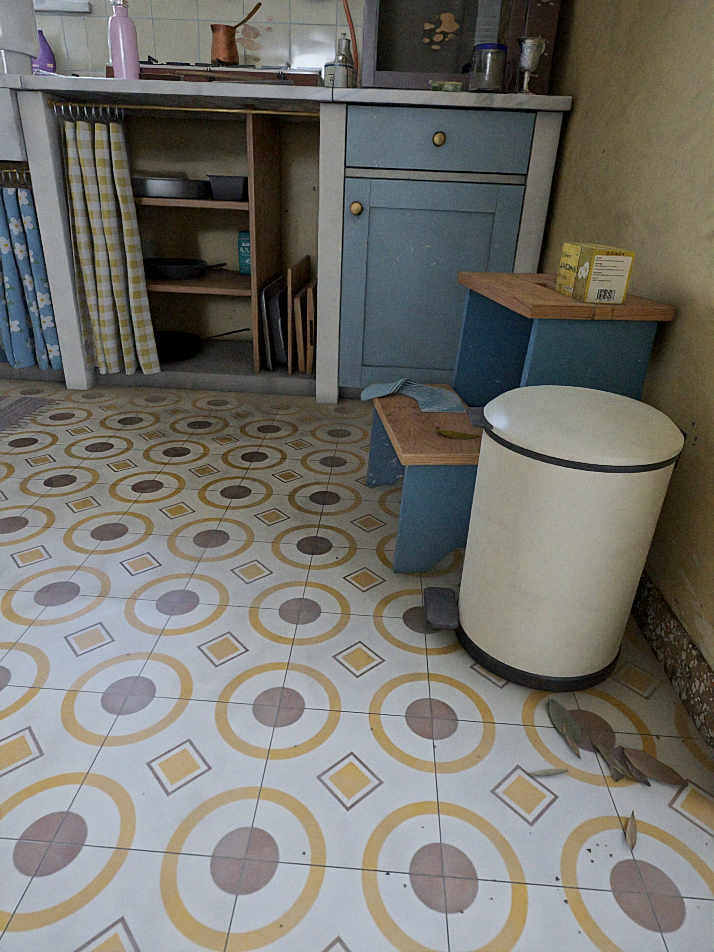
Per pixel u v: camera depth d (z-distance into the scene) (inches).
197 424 67.40
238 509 49.90
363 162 63.61
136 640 35.05
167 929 21.49
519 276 46.91
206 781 26.92
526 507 29.15
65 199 68.74
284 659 34.14
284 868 23.60
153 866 23.46
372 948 21.22
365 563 43.38
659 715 31.52
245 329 86.42
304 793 26.58
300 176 84.82
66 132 63.67
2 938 21.03
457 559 44.36
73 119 69.37
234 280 80.88
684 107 36.97
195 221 88.22
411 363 72.92
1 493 50.72
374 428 52.48
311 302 75.15
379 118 61.79
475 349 50.41
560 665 31.94
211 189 77.42
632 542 29.16
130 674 32.60
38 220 68.25
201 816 25.41
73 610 37.27
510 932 21.87
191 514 48.81
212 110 63.55
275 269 85.32
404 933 21.69
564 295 38.21
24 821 24.89
